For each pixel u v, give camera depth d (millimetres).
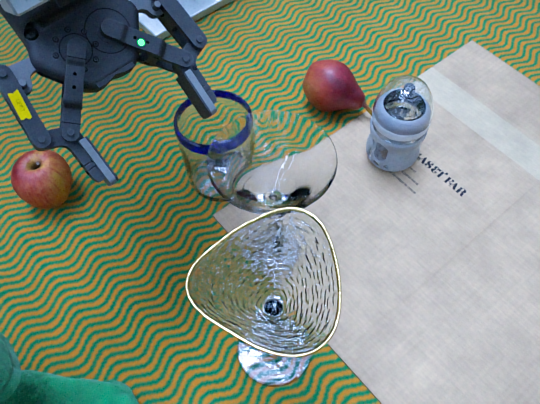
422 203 642
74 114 356
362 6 839
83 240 621
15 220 636
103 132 706
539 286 584
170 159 682
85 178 668
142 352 552
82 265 604
